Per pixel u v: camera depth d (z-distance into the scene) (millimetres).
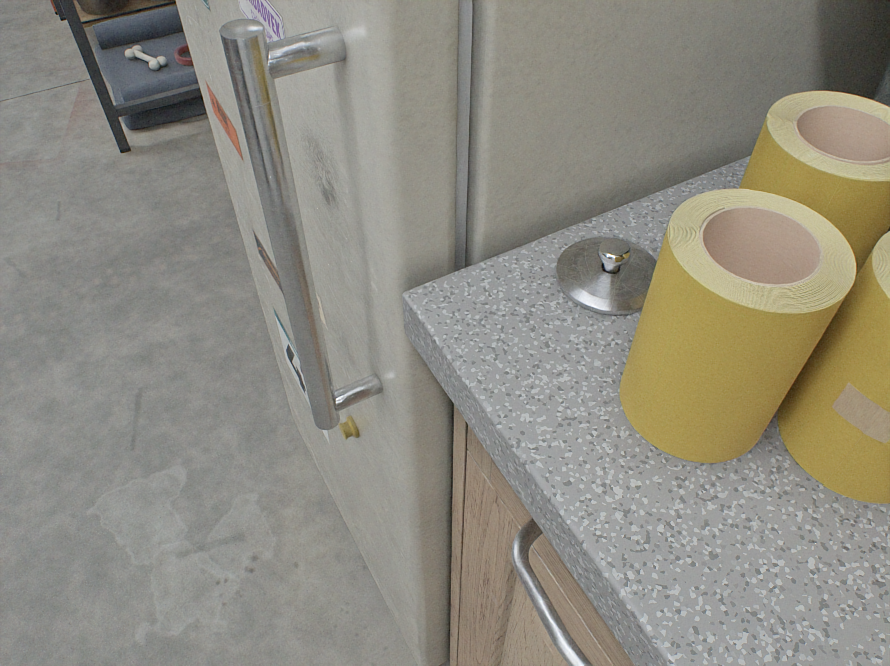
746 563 339
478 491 611
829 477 360
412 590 885
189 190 1970
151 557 1290
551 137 450
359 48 363
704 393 334
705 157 549
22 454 1427
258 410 1497
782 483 367
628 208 508
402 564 877
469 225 484
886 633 318
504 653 785
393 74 362
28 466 1410
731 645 315
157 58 2254
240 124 731
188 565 1280
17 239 1839
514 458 385
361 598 1243
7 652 1183
